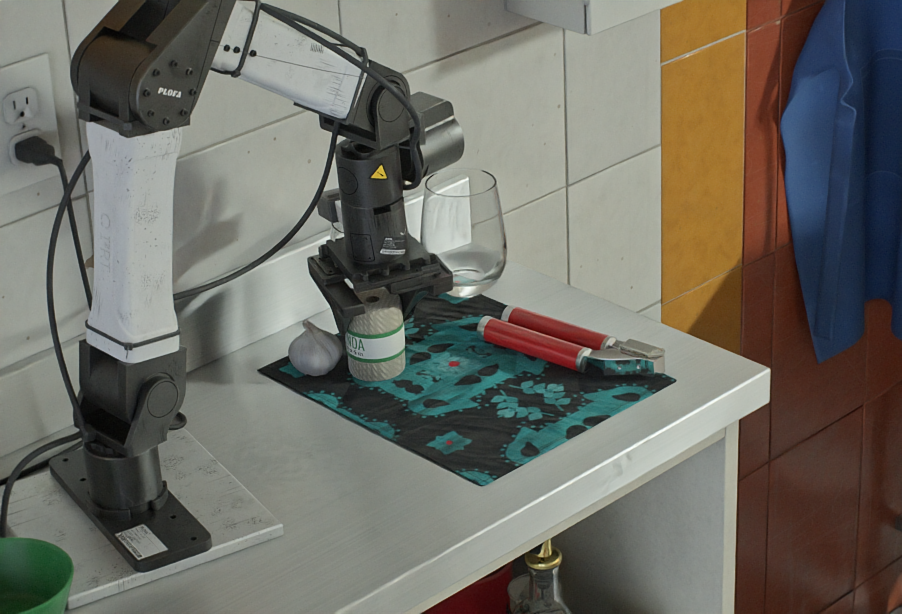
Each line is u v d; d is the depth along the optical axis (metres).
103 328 1.796
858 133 2.737
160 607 1.761
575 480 1.912
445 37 2.233
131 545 1.802
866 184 2.833
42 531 1.845
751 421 2.843
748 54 2.596
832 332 2.782
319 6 2.100
